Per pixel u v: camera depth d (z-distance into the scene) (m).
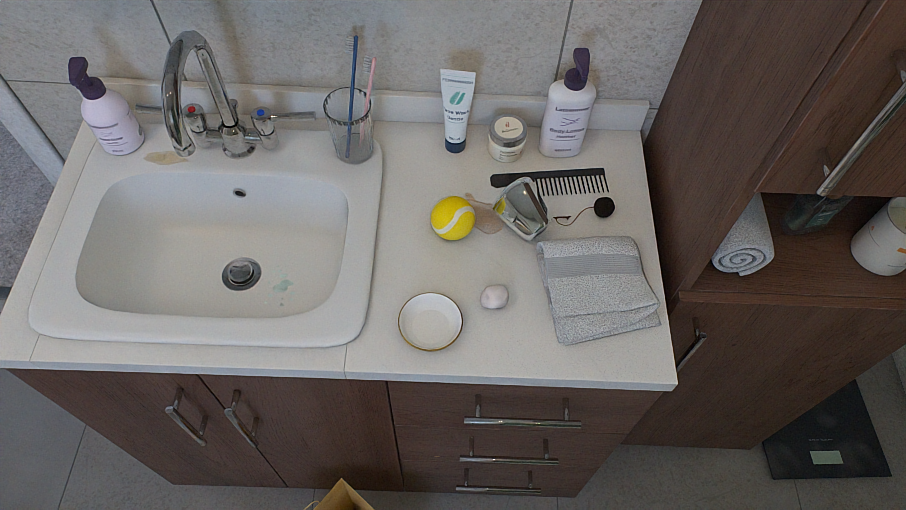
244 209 1.139
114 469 1.678
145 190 1.093
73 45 1.050
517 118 1.093
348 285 0.969
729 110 0.835
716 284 1.003
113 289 1.056
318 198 1.104
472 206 1.063
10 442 1.706
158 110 1.024
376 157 1.093
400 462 1.376
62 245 0.990
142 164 1.071
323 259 1.144
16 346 0.923
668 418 1.445
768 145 0.729
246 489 1.660
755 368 1.197
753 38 0.777
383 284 0.987
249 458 1.330
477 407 0.972
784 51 0.703
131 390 1.009
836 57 0.611
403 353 0.932
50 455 1.692
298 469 1.396
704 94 0.921
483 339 0.946
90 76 1.104
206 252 1.150
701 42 0.941
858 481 1.713
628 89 1.093
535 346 0.943
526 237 1.008
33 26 1.022
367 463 1.340
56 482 1.659
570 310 0.948
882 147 0.694
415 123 1.151
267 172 1.071
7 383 1.784
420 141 1.131
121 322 0.930
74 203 1.029
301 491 1.661
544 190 1.085
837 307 0.993
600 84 1.085
